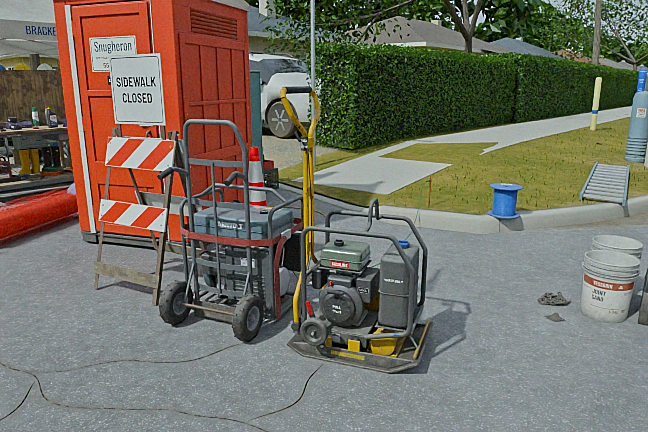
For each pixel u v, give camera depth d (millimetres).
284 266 3186
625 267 2775
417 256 2495
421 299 2655
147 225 3156
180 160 3221
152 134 3833
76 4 3779
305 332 2432
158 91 3062
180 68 3693
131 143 3250
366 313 2693
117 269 3257
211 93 4141
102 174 4076
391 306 2398
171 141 3098
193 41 3801
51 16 6718
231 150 4522
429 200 5088
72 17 3798
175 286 2814
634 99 7722
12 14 6273
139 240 4169
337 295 2447
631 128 7809
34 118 6221
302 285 2498
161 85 3040
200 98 3987
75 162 4148
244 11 4569
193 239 2864
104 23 3741
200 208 3385
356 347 2448
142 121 3181
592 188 5646
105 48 3791
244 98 4712
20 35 6118
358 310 2484
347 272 2545
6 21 5970
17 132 5669
